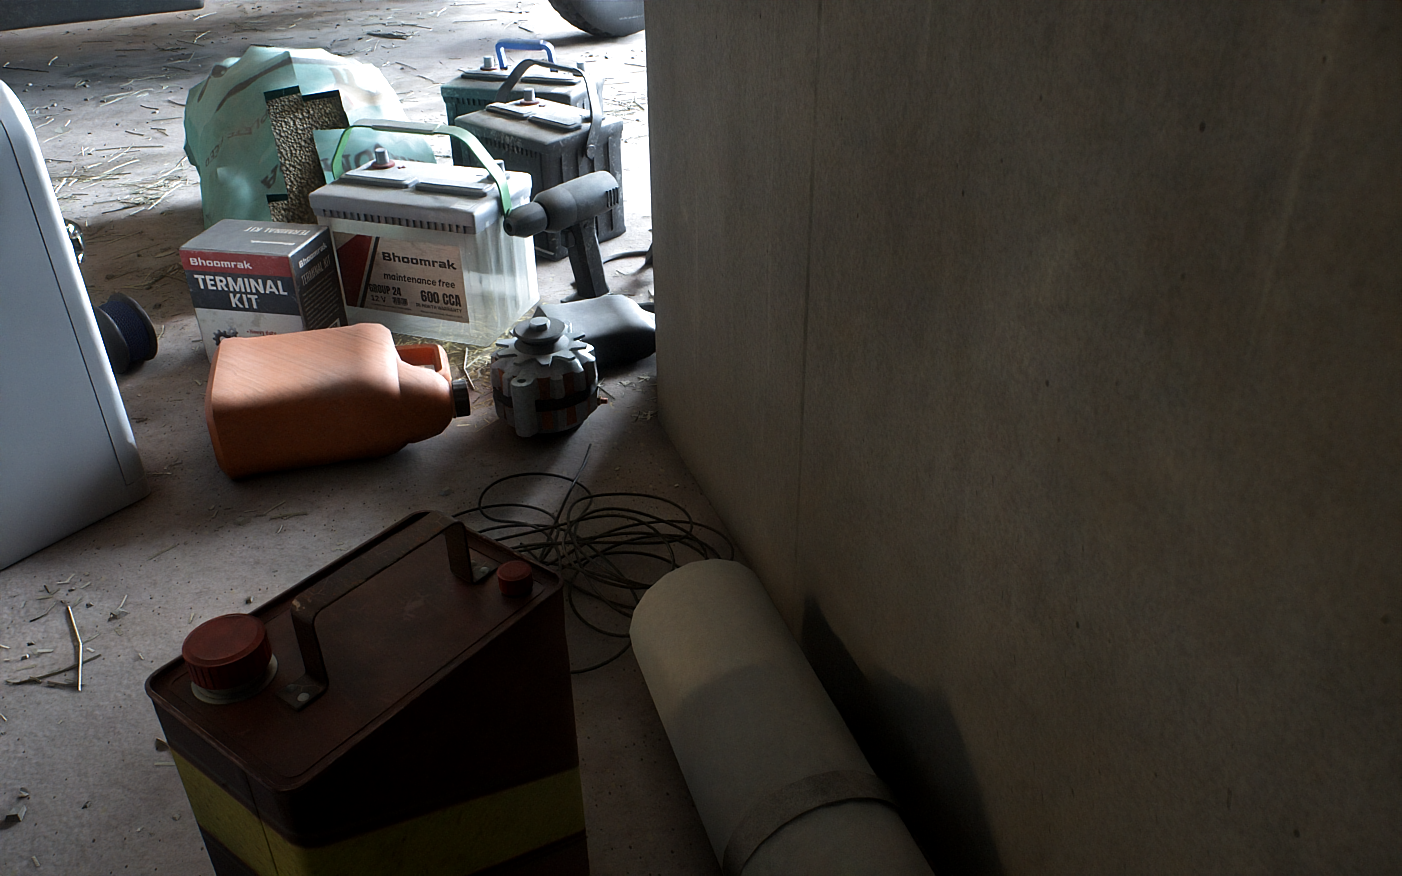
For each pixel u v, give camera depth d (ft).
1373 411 1.285
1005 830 2.327
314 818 1.766
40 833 2.822
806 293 2.823
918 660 2.582
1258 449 1.463
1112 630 1.842
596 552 3.647
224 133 5.738
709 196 3.413
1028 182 1.839
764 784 2.441
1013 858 2.315
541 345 4.283
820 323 2.772
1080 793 2.026
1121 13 1.559
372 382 4.142
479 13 12.004
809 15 2.514
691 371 3.952
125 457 3.987
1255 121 1.370
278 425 4.082
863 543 2.765
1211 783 1.675
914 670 2.613
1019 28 1.787
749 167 3.045
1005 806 2.308
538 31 11.154
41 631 3.483
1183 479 1.612
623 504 4.033
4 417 3.595
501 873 2.264
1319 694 1.440
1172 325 1.575
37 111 8.766
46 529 3.825
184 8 8.545
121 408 3.926
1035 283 1.872
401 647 1.999
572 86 6.593
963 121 1.991
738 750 2.542
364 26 11.476
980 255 2.018
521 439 4.430
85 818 2.860
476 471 4.234
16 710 3.192
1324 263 1.312
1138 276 1.625
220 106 5.805
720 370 3.625
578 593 3.605
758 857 2.346
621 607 3.543
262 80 5.832
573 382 4.300
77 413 3.792
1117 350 1.700
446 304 5.072
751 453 3.476
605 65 9.864
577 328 4.844
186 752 1.918
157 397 4.769
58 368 3.692
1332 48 1.249
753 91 2.917
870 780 2.450
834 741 2.543
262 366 4.221
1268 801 1.565
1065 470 1.887
